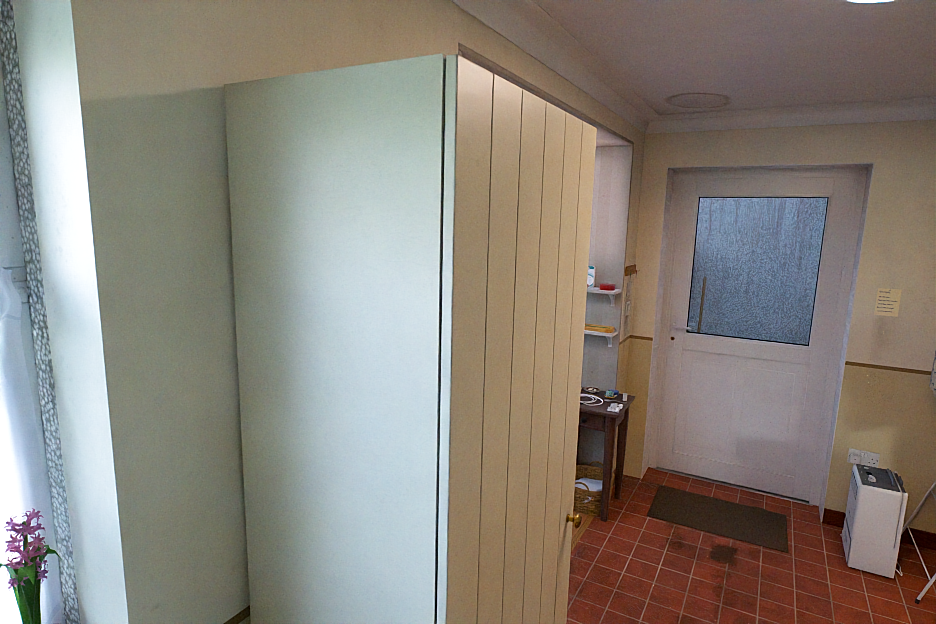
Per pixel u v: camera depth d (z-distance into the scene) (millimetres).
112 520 834
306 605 966
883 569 2789
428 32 1373
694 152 3373
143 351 830
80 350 810
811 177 3280
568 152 1057
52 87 749
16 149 819
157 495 874
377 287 790
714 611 2526
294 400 908
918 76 2373
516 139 852
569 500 1311
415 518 816
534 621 1177
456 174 709
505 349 899
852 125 2977
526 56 1874
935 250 2881
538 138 926
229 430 980
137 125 788
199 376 917
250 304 928
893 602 2618
